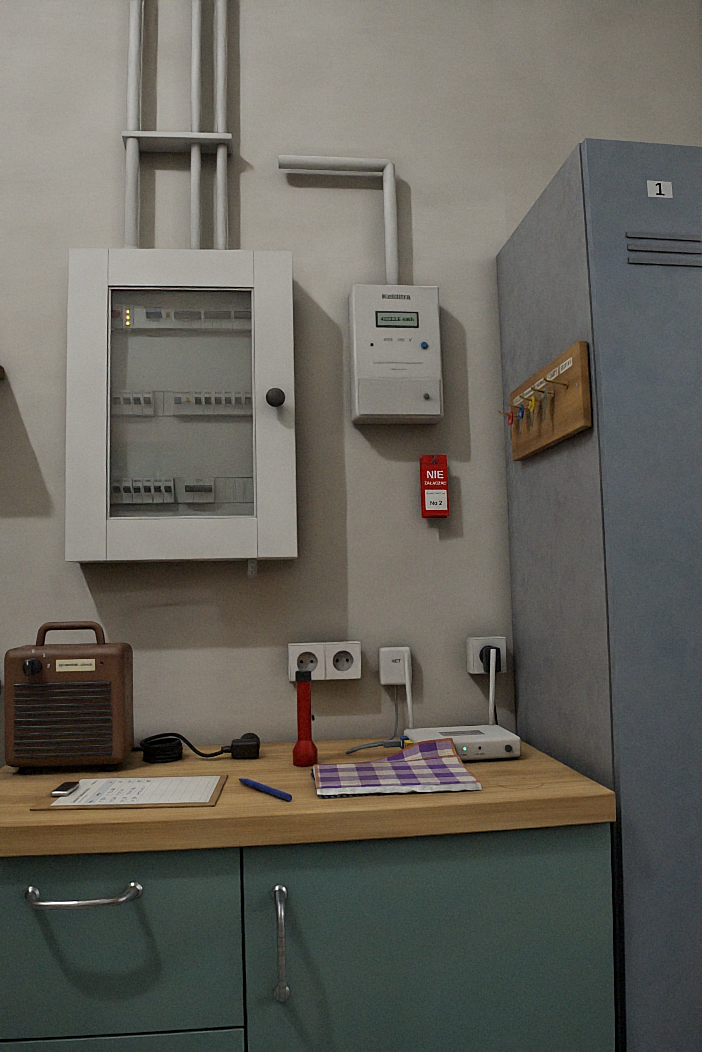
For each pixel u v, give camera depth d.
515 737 1.258
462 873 1.025
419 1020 1.003
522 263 1.434
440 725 1.503
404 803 1.023
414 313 1.496
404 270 1.567
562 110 1.637
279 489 1.393
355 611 1.502
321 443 1.520
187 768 1.255
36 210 1.492
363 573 1.509
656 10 1.686
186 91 1.546
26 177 1.495
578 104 1.643
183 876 0.984
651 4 1.686
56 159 1.504
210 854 0.990
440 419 1.507
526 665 1.451
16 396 1.460
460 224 1.589
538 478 1.377
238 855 0.994
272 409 1.403
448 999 1.010
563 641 1.274
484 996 1.015
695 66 1.685
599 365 1.129
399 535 1.523
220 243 1.488
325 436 1.522
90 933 0.966
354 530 1.514
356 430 1.530
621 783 1.080
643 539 1.112
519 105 1.627
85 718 1.222
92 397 1.368
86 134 1.515
